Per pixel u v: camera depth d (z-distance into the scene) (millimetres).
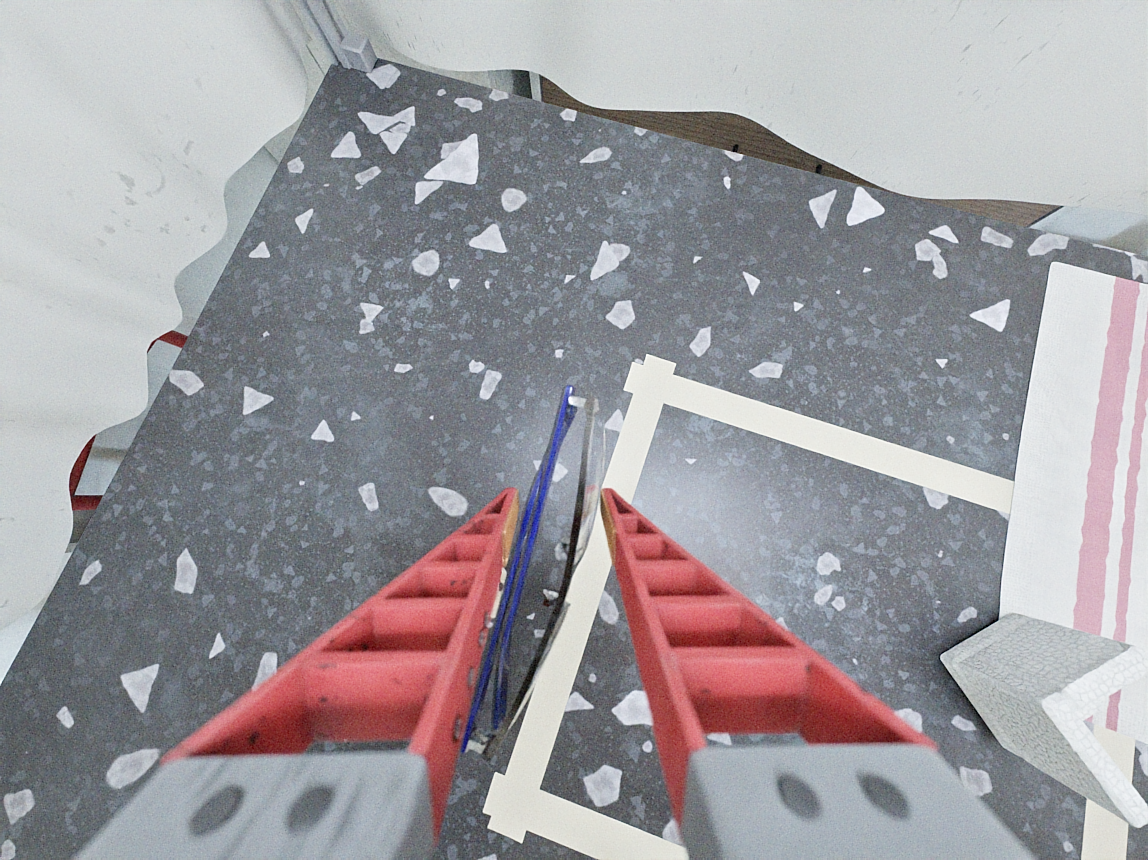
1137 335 280
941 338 284
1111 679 190
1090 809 233
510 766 244
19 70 200
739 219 305
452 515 272
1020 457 268
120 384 276
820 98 279
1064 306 285
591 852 235
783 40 266
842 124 285
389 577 266
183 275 801
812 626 253
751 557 262
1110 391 274
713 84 302
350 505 275
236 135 311
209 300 305
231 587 267
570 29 282
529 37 309
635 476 273
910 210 302
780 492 269
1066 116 238
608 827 237
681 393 282
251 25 281
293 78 322
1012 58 218
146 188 262
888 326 287
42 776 251
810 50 262
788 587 258
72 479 589
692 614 82
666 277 298
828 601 256
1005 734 229
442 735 57
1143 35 198
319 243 311
